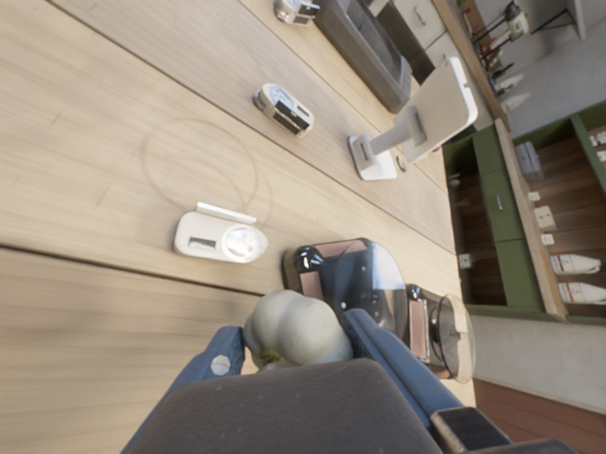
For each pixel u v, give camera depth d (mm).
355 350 79
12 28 117
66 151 119
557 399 1134
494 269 1517
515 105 1555
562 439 1144
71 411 99
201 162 163
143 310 123
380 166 315
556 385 1151
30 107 114
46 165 113
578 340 1140
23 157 109
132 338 117
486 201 1310
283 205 200
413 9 1119
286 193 206
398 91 355
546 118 1566
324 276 163
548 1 1443
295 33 274
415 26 1180
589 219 1234
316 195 230
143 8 163
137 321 120
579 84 1476
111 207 125
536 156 1422
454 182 1687
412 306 245
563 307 1110
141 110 146
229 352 73
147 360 119
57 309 104
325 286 161
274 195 197
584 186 1292
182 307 134
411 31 1220
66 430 97
